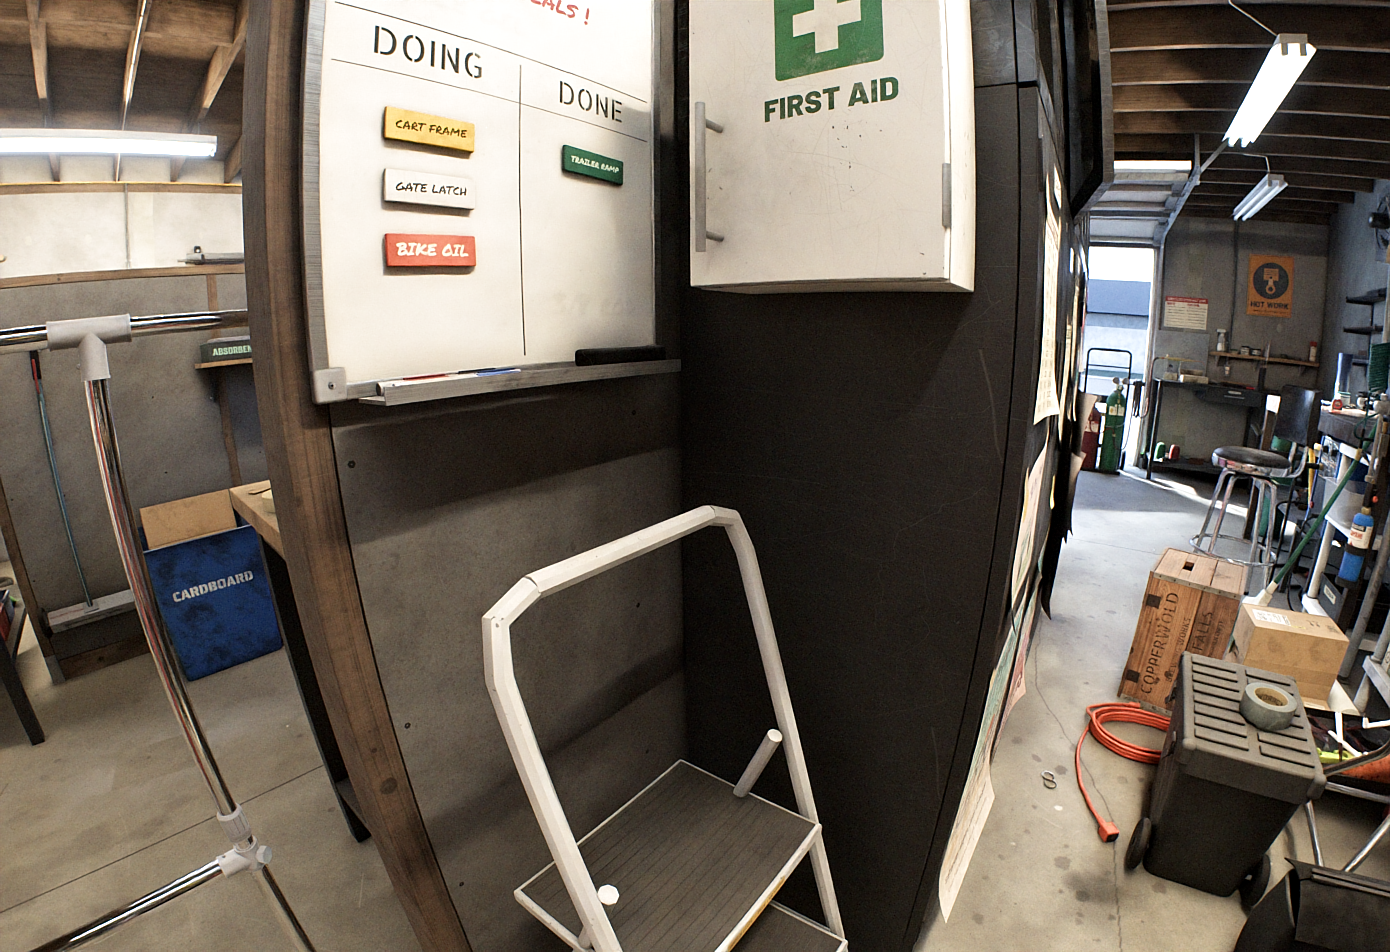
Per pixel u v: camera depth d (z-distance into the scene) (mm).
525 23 548
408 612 582
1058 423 1160
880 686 790
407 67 459
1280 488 2731
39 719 1317
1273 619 1503
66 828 963
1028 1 487
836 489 770
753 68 558
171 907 863
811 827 744
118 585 1725
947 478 677
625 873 667
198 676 1712
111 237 2849
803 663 862
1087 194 971
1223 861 891
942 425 667
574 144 642
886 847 838
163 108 2326
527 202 607
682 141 790
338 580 511
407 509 568
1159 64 2092
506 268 603
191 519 1917
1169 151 2990
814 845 777
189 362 1869
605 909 499
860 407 725
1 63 1364
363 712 543
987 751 1028
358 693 537
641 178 742
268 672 1818
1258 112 1939
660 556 927
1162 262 4476
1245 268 4038
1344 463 1775
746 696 945
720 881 657
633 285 766
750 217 605
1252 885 846
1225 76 1928
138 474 1762
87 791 1101
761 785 971
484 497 646
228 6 1642
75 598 1587
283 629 1004
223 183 3394
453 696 640
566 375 612
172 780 1227
